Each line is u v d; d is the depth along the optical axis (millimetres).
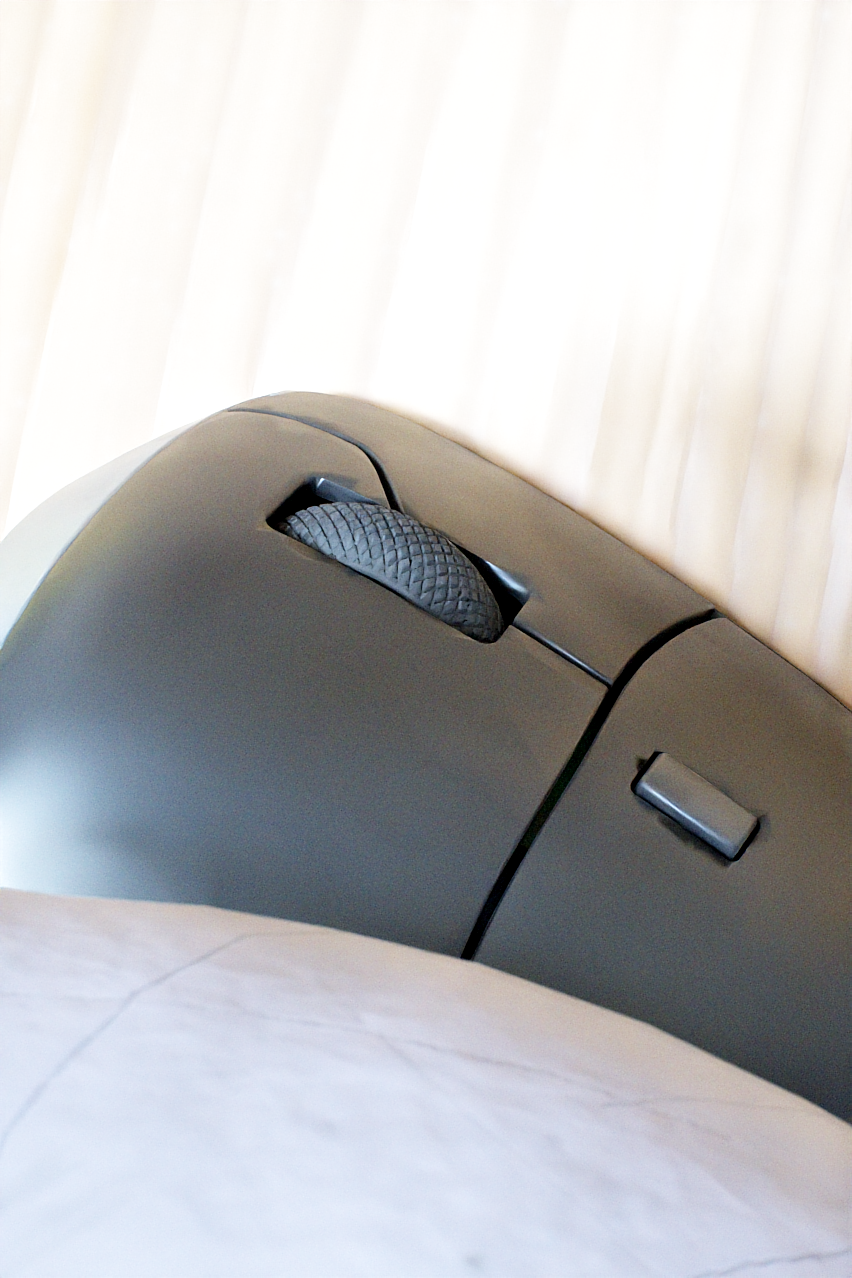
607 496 203
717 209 199
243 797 158
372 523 172
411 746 162
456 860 158
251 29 218
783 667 188
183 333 220
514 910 158
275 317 216
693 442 199
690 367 200
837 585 194
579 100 204
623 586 183
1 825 158
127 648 162
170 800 158
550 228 205
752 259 198
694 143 200
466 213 209
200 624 164
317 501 185
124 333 223
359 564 171
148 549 169
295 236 216
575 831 162
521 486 197
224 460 180
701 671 177
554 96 205
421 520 178
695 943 159
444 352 209
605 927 158
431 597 171
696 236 200
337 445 186
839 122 195
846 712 188
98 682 160
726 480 198
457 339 209
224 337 219
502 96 207
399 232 211
